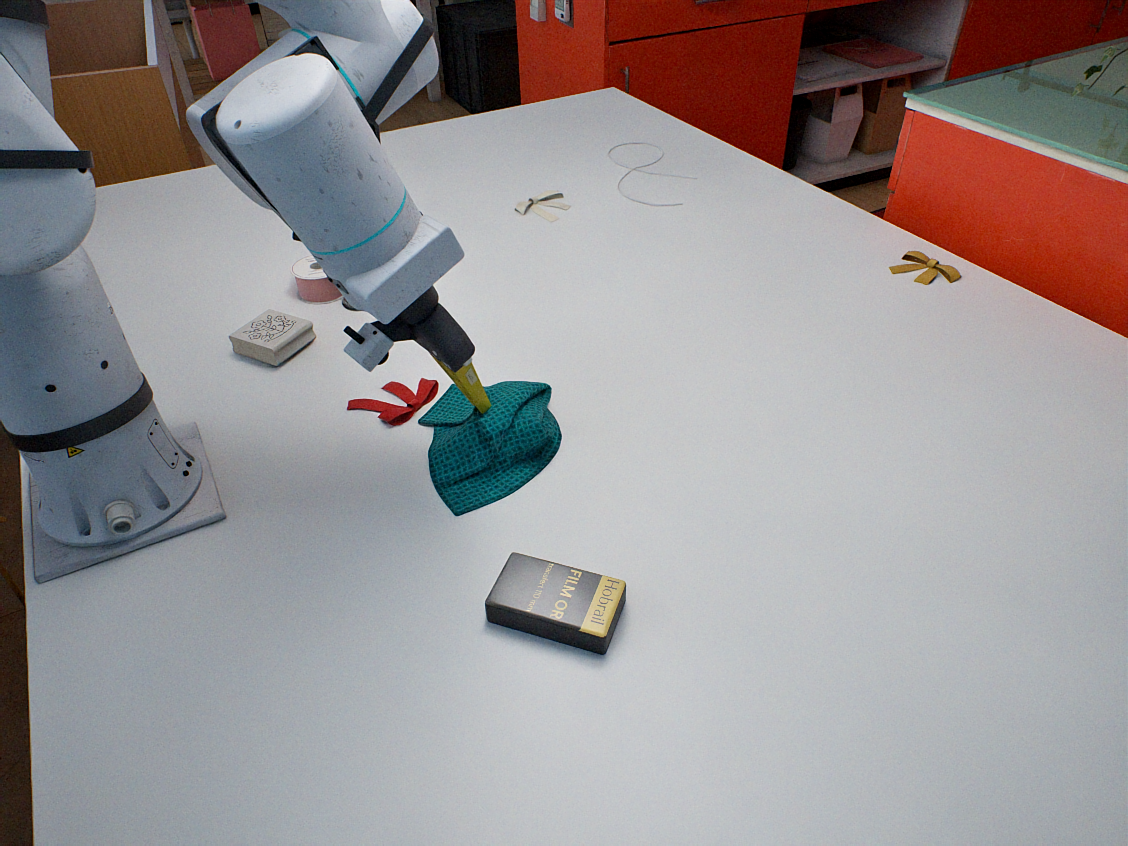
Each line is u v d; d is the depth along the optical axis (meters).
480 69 3.768
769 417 0.957
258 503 0.861
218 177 1.561
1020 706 0.661
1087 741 0.637
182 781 0.626
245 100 0.586
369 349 0.738
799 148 3.160
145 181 1.551
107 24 2.218
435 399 0.997
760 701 0.668
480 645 0.716
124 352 0.763
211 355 1.083
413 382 1.026
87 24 2.201
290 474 0.896
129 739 0.654
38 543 0.809
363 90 0.684
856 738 0.641
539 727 0.654
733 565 0.781
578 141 1.675
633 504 0.848
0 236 0.572
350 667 0.701
